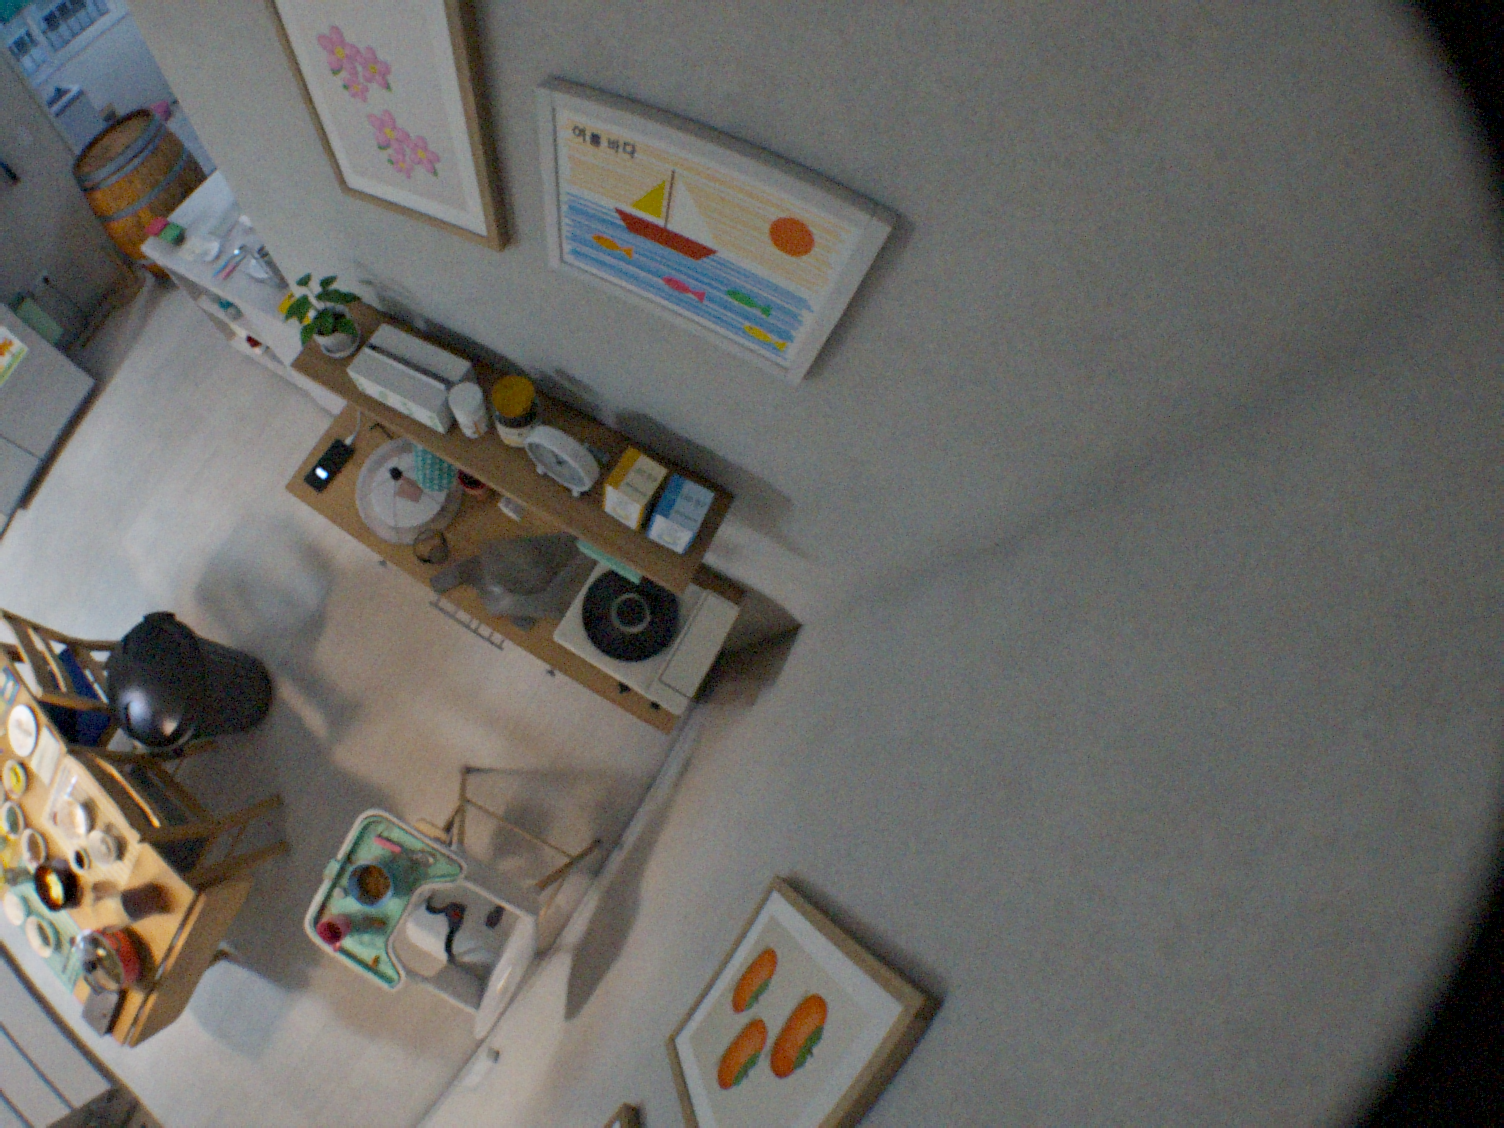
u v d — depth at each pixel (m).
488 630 2.135
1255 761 0.168
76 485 2.339
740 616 1.586
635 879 1.403
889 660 0.786
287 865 1.834
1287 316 0.190
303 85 0.537
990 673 0.519
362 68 0.482
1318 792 0.112
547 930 1.784
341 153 0.642
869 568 0.907
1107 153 0.225
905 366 0.506
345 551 2.231
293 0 0.414
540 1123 0.744
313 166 0.732
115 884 1.143
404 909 1.180
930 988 0.323
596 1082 0.712
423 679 2.076
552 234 0.596
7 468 2.070
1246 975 0.097
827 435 0.677
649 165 0.449
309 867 1.837
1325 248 0.134
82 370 2.326
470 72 0.435
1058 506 0.514
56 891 1.070
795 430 0.708
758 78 0.339
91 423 2.453
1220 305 0.233
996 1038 0.230
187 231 1.733
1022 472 0.514
